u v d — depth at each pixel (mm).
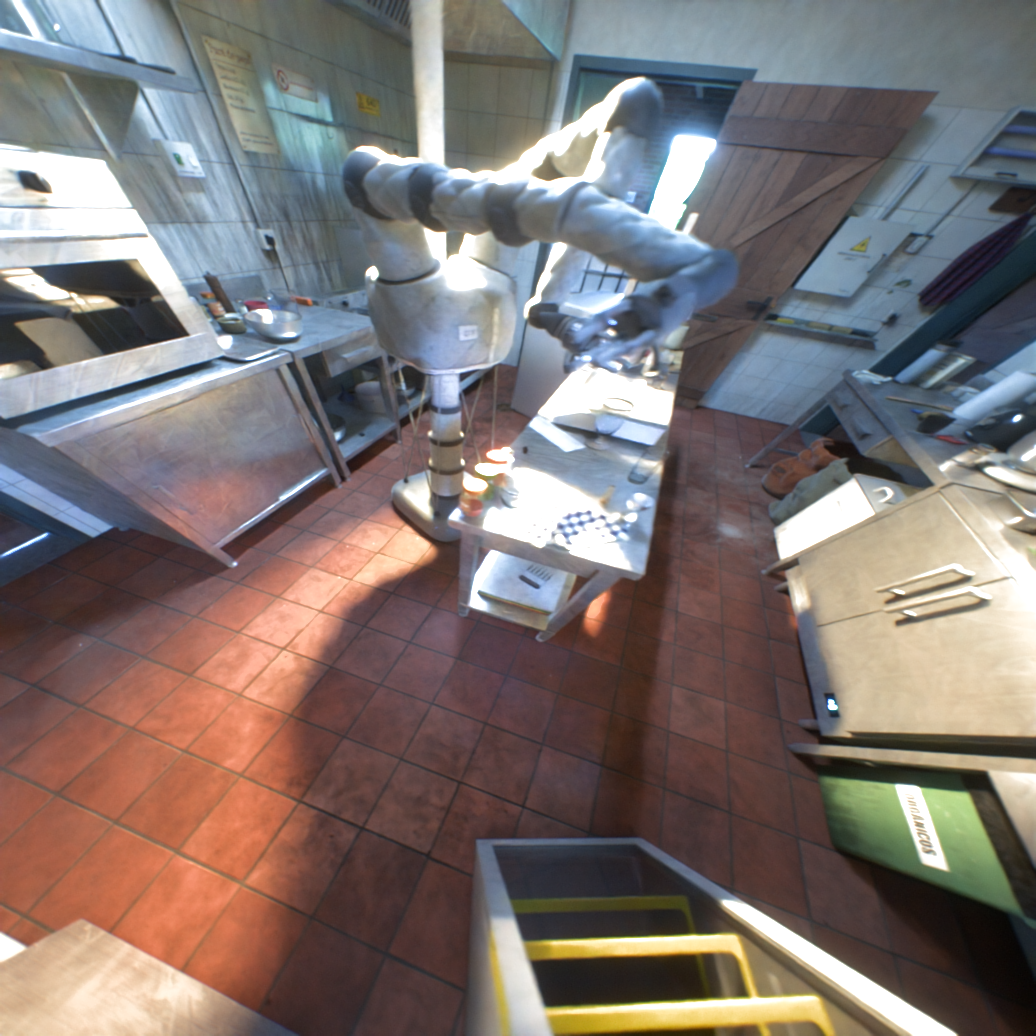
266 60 1349
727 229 2204
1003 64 1557
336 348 1470
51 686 1124
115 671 1173
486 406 2843
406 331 903
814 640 1343
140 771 995
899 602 1070
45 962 678
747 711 1290
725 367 2817
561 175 688
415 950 815
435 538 1738
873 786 995
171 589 1409
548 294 718
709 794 1093
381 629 1376
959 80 1618
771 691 1354
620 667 1364
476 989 648
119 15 1015
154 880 853
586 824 1011
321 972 780
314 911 844
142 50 1079
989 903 717
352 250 1933
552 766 1105
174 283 924
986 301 2106
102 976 690
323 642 1315
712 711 1278
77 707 1091
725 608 1620
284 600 1424
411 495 1722
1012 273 1991
